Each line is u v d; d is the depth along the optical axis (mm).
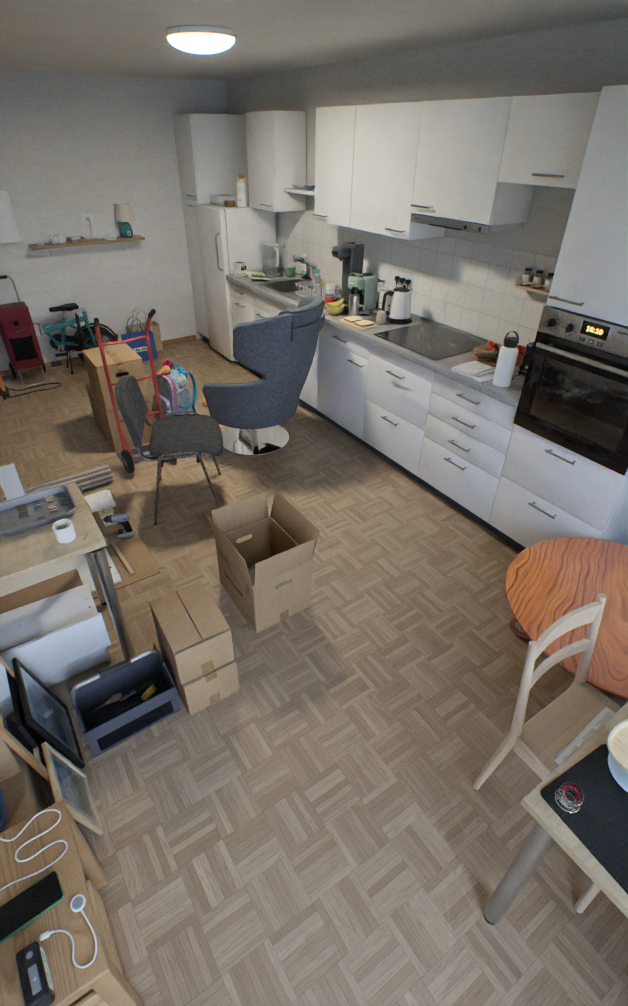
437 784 1902
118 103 4524
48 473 3626
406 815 1813
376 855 1710
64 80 4246
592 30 2311
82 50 3167
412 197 3061
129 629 2489
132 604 2622
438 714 2134
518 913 1581
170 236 5307
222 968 1470
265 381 3351
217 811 1819
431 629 2503
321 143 3573
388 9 2121
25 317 4576
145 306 5509
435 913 1581
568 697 1703
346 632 2485
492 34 2606
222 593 2690
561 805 1138
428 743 2031
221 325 5235
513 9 2092
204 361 5434
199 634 1978
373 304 3852
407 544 3024
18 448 3912
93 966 1099
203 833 1760
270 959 1487
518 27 2431
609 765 1212
